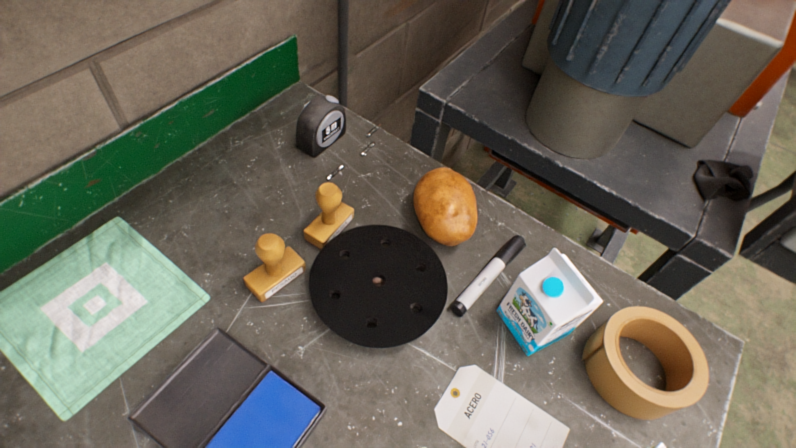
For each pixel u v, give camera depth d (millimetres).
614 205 636
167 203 562
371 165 635
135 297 486
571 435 450
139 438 410
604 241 1653
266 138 645
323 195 497
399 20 904
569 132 625
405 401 453
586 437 450
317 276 495
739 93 608
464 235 529
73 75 455
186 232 541
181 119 573
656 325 485
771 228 534
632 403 447
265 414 419
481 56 784
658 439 456
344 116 634
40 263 499
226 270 517
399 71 1024
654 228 621
